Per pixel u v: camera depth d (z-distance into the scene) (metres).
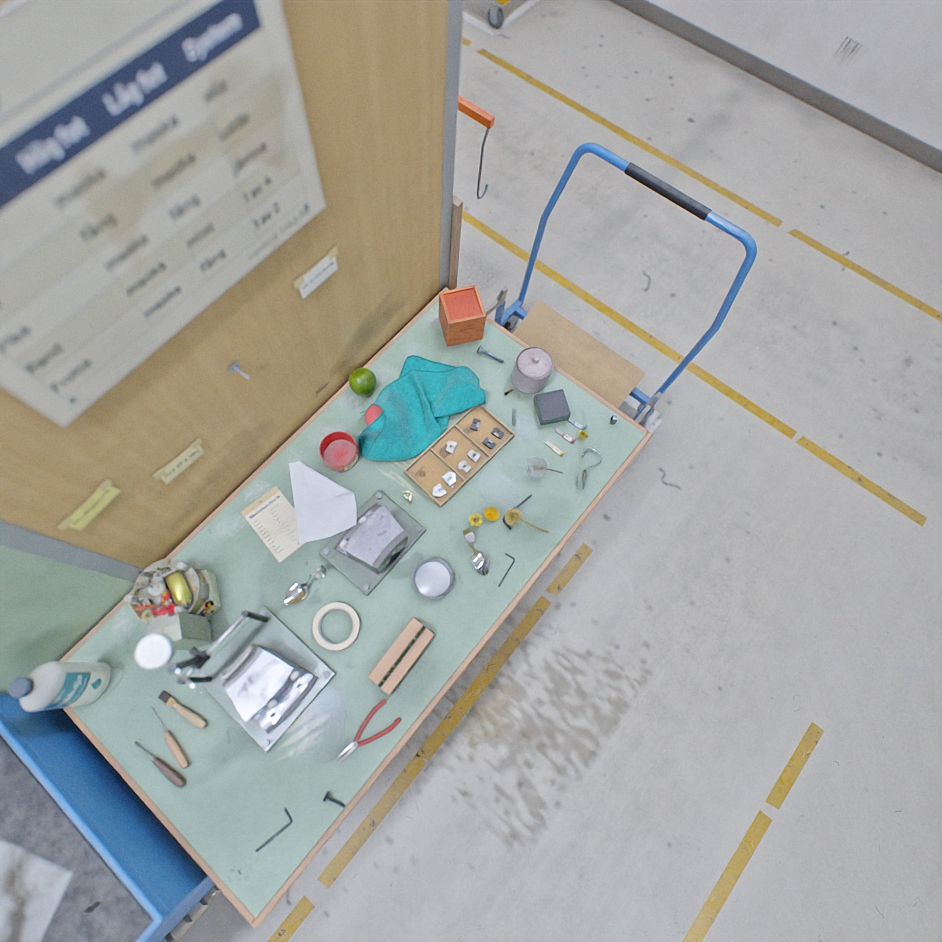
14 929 0.922
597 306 2.544
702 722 1.968
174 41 0.582
